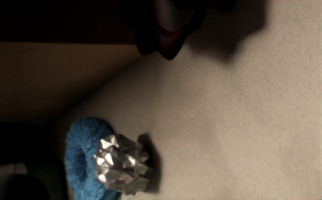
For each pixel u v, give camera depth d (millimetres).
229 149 275
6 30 255
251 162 259
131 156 328
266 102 246
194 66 300
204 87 292
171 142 330
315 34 216
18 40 258
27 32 264
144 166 337
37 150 626
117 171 323
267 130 247
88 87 424
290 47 229
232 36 266
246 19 255
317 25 214
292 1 226
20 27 261
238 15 261
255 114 254
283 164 238
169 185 336
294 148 231
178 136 322
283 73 234
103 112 430
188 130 311
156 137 348
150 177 360
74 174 434
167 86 330
